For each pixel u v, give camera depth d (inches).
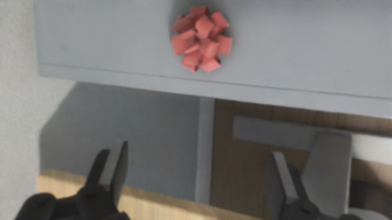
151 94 32.05
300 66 14.13
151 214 16.43
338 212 22.37
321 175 27.86
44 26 18.77
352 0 13.04
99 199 5.98
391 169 39.27
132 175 30.91
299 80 14.25
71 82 22.83
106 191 6.15
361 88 13.45
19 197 20.45
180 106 37.94
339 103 13.84
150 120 32.49
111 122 27.16
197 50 14.64
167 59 16.36
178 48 14.73
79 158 24.44
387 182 39.67
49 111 21.51
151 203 16.34
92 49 17.89
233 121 43.86
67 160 23.43
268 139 42.49
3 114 18.82
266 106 43.19
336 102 13.87
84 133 24.55
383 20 12.80
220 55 15.33
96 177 6.73
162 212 16.16
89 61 18.10
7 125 19.11
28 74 19.86
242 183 46.39
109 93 26.48
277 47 14.33
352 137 38.85
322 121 41.01
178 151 38.94
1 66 18.38
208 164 46.75
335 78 13.73
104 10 17.18
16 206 20.36
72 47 18.34
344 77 13.60
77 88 23.38
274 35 14.29
